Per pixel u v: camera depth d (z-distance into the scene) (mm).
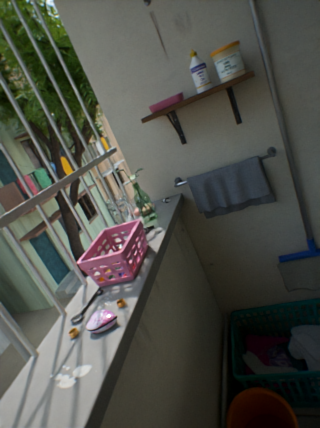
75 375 526
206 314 1299
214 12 959
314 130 1044
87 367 532
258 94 1037
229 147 1148
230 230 1313
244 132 1108
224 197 1162
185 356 957
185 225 1361
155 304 857
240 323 1552
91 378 505
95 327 601
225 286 1464
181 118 1143
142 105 1158
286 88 1006
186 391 892
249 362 1320
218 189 1158
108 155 1180
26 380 569
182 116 1139
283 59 970
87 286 831
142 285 718
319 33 916
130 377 644
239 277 1418
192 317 1120
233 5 938
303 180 1133
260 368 1272
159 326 842
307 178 1126
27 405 508
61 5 1066
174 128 1168
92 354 560
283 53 963
